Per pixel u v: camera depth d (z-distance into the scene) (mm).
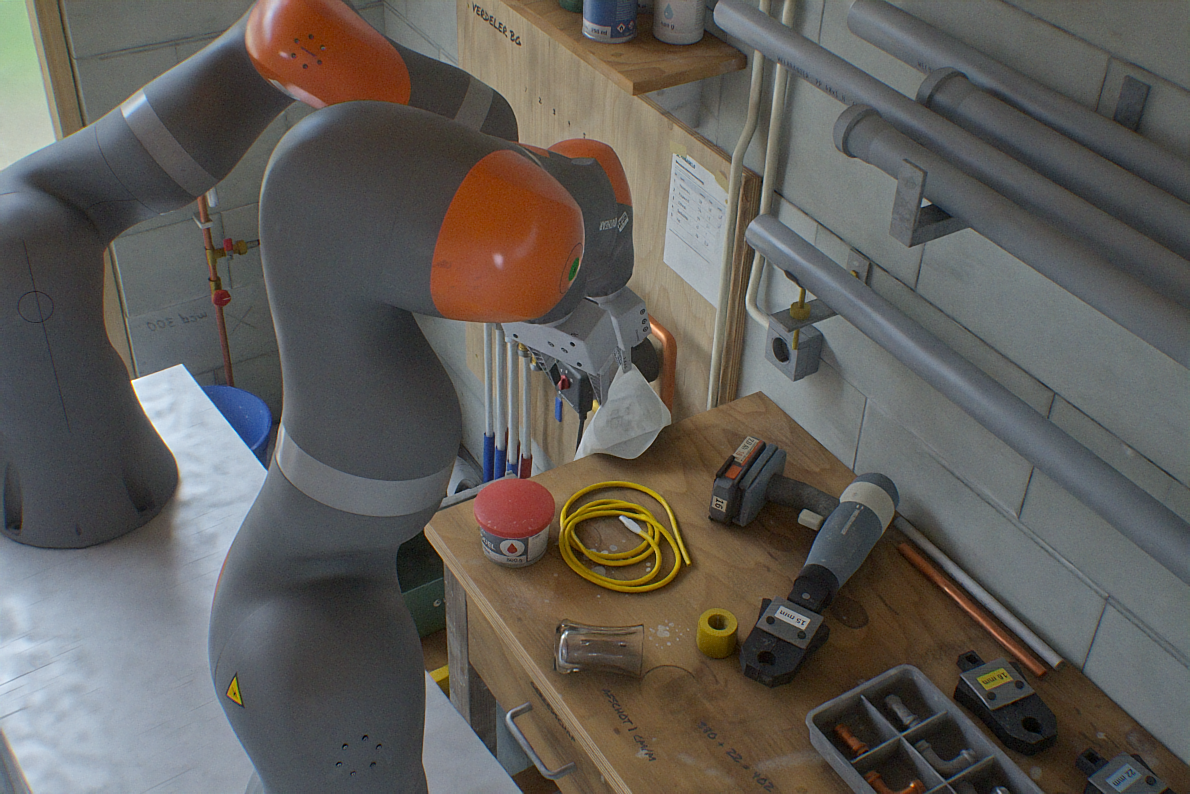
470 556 1846
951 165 1327
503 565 1833
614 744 1613
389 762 1129
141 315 3067
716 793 1565
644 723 1639
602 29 1943
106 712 1578
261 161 3025
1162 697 1629
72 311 1602
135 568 1758
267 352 3304
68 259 1586
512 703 1858
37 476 1740
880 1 1617
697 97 2063
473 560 1841
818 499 1880
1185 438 1486
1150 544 1411
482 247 920
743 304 2124
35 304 1572
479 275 926
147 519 1821
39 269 1566
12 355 1608
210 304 3148
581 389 2266
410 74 1606
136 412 1804
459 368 3246
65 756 1528
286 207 945
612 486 1969
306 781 1108
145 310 3065
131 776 1511
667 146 2153
